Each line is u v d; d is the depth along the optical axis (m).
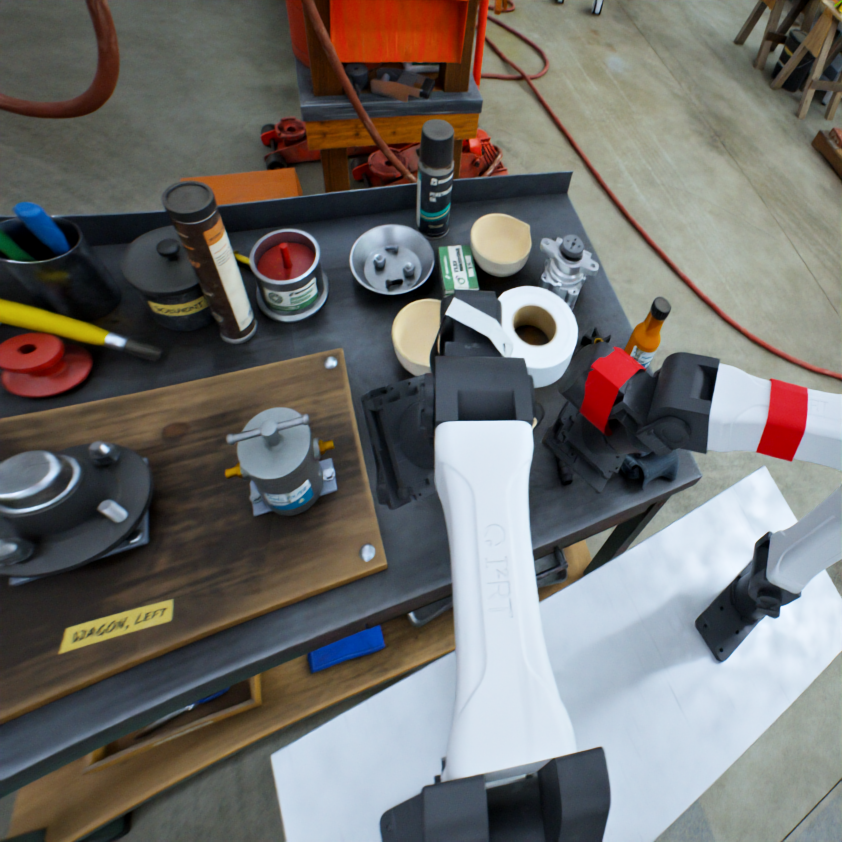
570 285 0.960
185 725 0.903
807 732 1.598
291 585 0.598
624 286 2.334
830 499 0.605
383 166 2.018
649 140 3.031
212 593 0.562
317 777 0.527
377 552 0.655
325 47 1.098
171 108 1.966
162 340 0.700
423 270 0.911
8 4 1.955
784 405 0.491
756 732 0.719
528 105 2.807
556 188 1.152
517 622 0.271
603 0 3.925
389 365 0.816
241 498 0.623
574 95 3.017
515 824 0.261
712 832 1.362
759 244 2.871
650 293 2.368
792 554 0.646
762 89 4.044
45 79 1.834
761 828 1.407
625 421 0.554
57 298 0.637
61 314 0.657
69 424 0.594
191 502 0.599
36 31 1.933
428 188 0.889
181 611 0.543
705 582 0.815
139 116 1.892
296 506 0.615
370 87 1.570
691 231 2.710
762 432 0.501
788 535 0.670
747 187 3.142
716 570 0.833
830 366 2.558
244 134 2.029
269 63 2.301
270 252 0.774
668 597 0.783
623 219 2.569
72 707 0.494
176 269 0.676
